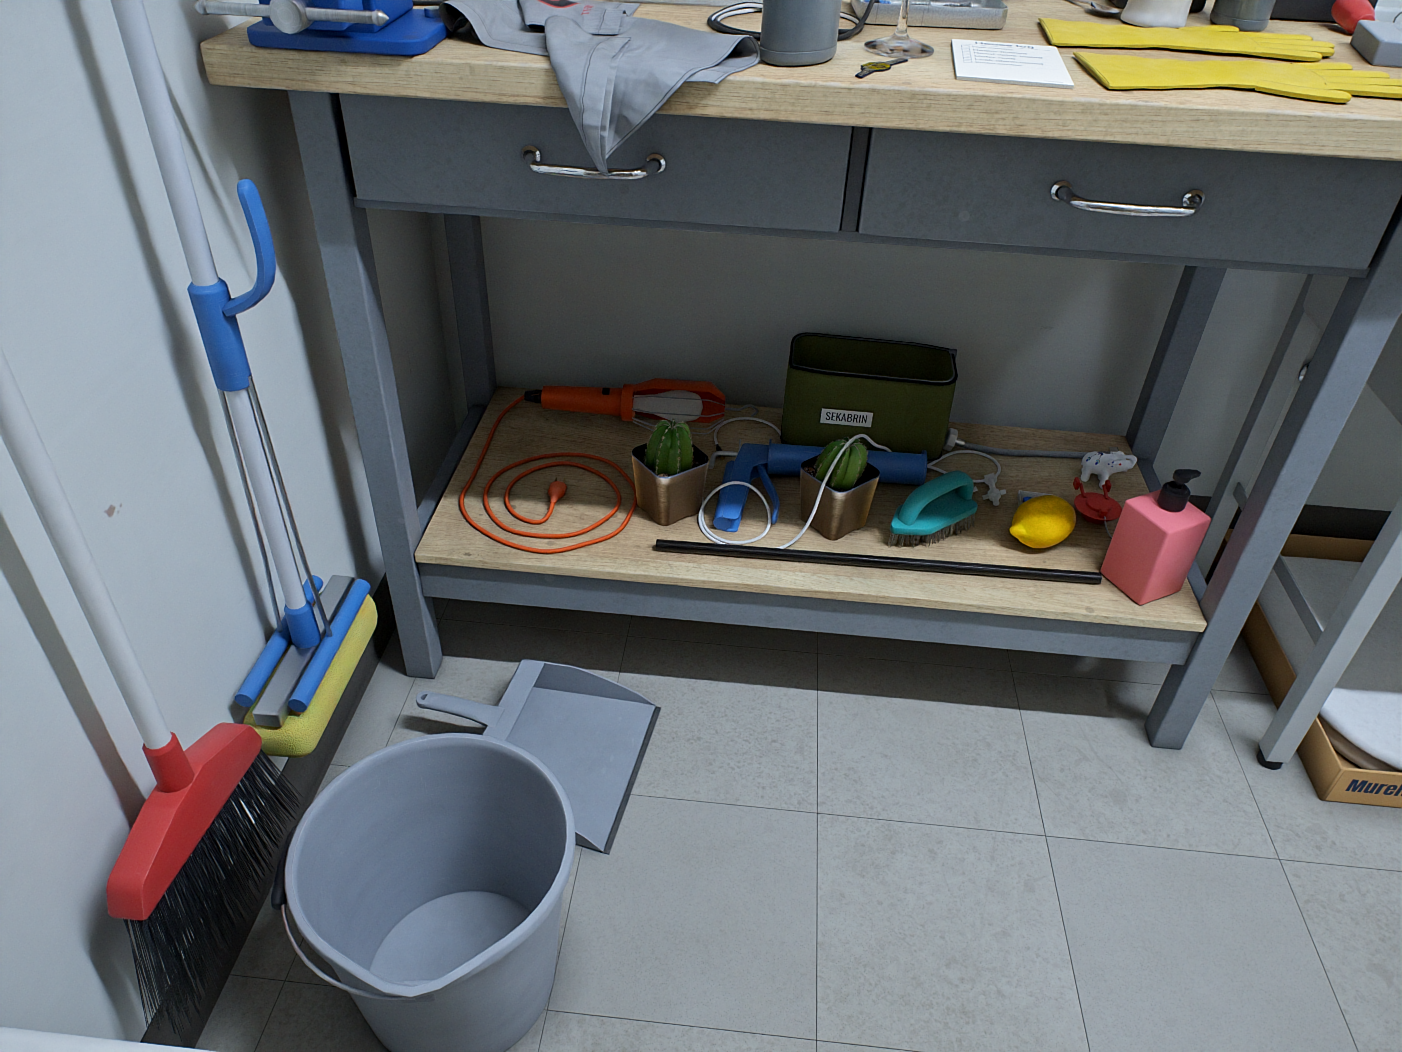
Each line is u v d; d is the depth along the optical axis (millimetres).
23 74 745
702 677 1560
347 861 1108
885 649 1623
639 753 1438
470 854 1220
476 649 1591
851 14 1138
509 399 1713
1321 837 1368
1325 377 1104
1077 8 1209
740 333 1704
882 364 1633
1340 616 1296
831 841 1336
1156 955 1225
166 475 969
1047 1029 1150
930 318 1655
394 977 1167
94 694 889
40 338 786
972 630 1388
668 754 1441
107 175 847
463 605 1669
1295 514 1212
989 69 950
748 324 1692
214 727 1010
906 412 1543
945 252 1585
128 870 864
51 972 863
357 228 1113
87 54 811
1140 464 1653
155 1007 929
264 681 1131
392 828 1154
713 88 923
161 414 952
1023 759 1456
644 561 1391
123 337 887
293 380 1213
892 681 1568
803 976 1189
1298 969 1218
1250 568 1267
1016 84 925
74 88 799
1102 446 1662
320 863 1056
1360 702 1485
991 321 1648
